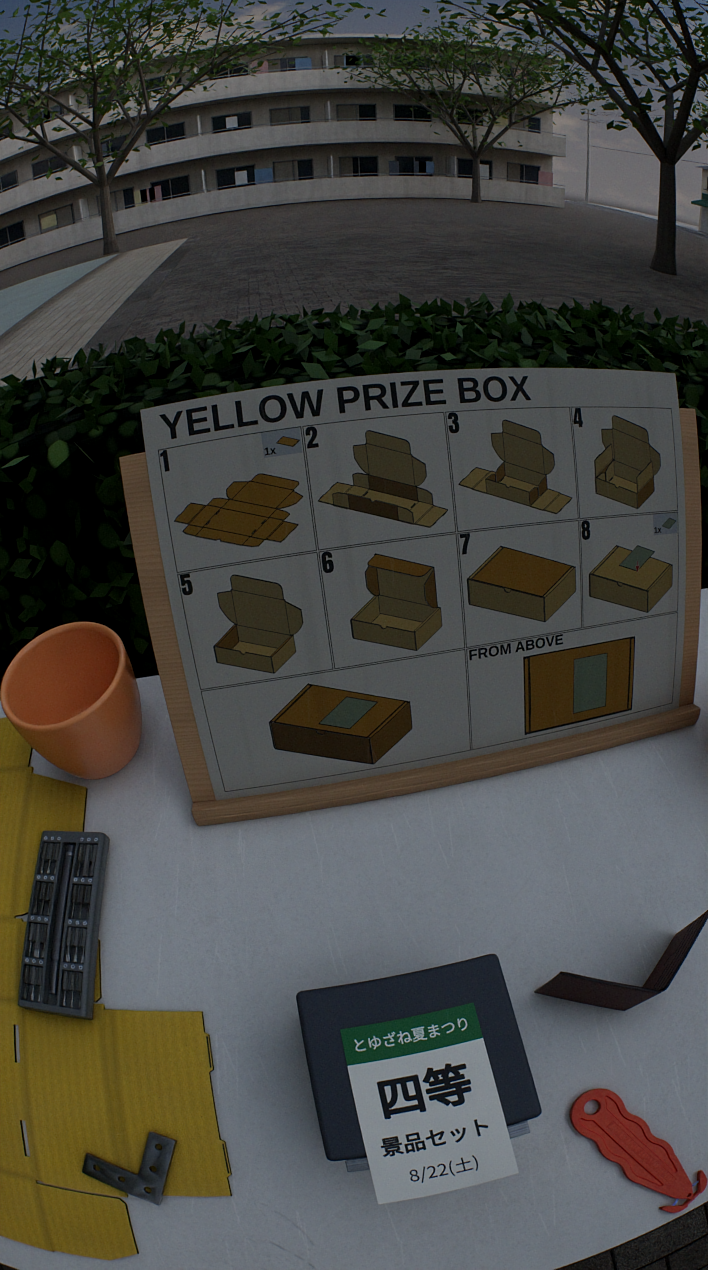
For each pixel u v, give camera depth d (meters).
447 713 0.460
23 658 0.457
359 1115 0.236
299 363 0.726
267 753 0.447
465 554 0.426
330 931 0.388
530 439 0.409
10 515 0.650
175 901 0.403
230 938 0.383
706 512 0.834
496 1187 0.241
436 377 0.387
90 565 0.727
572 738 0.479
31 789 0.468
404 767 0.467
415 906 0.400
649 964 0.348
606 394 0.406
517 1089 0.242
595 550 0.440
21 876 0.406
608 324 0.843
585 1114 0.269
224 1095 0.296
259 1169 0.256
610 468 0.423
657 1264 0.419
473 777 0.470
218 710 0.432
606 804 0.449
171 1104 0.286
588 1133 0.258
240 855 0.432
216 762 0.443
